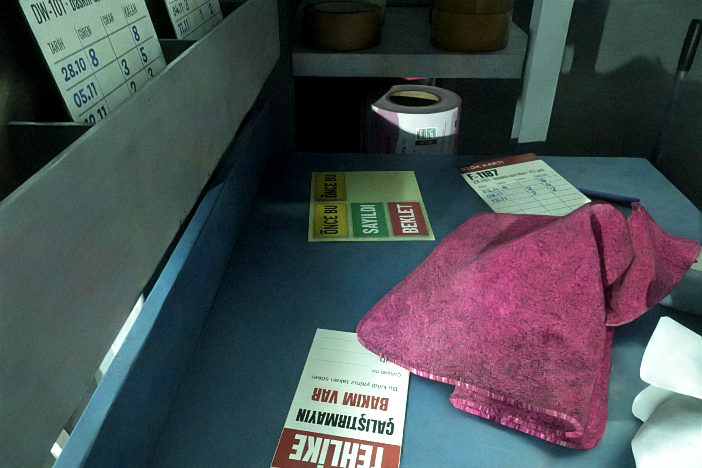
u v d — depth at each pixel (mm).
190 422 354
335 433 345
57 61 205
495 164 664
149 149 236
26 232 152
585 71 1565
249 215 584
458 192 628
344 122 1678
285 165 693
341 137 1704
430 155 718
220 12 413
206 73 317
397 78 973
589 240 405
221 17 413
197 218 438
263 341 418
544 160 704
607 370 385
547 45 679
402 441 341
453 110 815
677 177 1720
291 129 752
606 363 391
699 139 1653
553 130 1660
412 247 530
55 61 204
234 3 425
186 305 388
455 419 355
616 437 343
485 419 355
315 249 527
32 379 156
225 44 358
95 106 227
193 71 293
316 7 776
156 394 335
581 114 1630
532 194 605
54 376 167
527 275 428
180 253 395
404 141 819
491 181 632
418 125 803
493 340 399
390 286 477
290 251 524
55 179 165
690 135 1648
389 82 979
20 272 150
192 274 400
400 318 432
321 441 340
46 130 195
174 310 364
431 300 453
